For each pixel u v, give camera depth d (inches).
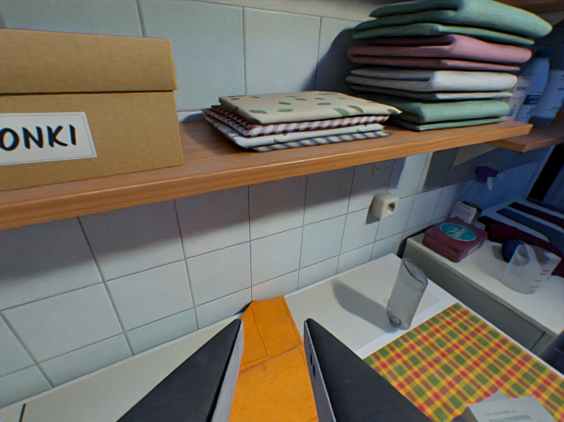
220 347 4.75
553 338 26.31
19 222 7.94
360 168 28.44
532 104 29.76
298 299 30.12
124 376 22.33
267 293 30.35
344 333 26.55
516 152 45.15
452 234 35.70
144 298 22.80
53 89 7.78
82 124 8.56
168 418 3.08
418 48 15.46
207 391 3.60
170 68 9.02
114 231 19.08
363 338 26.14
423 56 15.51
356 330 26.89
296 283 32.12
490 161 42.07
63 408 20.18
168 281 23.19
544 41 34.30
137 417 3.10
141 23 14.73
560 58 38.16
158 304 23.78
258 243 26.25
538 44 33.96
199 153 12.23
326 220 29.58
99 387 21.53
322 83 21.73
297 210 26.78
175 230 21.33
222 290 26.77
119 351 24.04
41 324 19.56
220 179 10.43
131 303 22.41
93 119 8.67
